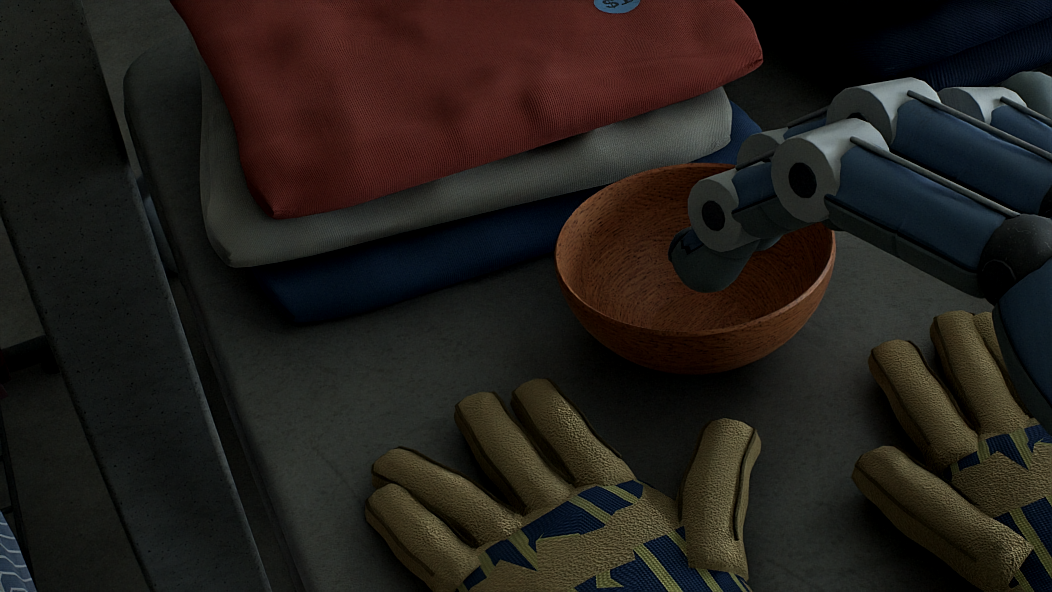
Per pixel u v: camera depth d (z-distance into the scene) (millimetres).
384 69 775
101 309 1074
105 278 1062
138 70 995
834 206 477
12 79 960
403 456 671
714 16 791
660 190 753
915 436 650
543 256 798
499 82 750
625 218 751
